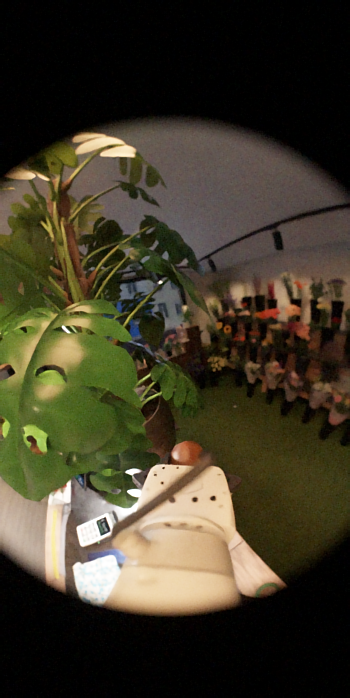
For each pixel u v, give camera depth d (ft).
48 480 0.184
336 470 1.355
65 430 0.250
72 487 1.208
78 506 0.944
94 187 0.781
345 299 2.275
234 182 0.905
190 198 1.508
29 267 0.386
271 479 2.410
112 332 0.471
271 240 3.122
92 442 0.299
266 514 1.575
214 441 4.442
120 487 0.651
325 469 1.653
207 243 3.938
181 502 0.259
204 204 1.705
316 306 3.356
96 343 0.402
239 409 5.594
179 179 0.965
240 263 6.602
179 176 0.892
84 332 0.944
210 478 0.375
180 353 7.385
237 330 7.942
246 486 2.543
